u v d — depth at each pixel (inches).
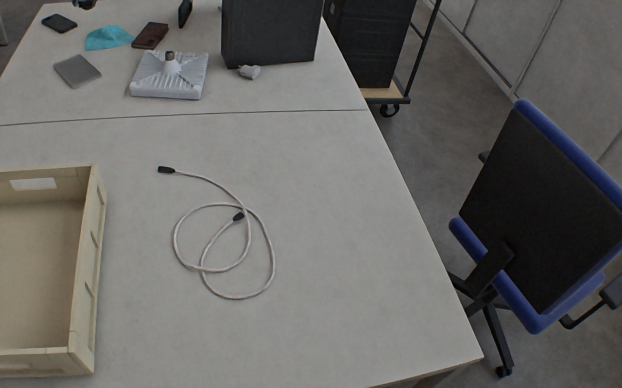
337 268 34.24
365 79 91.02
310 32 51.91
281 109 47.44
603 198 31.48
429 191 84.66
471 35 133.51
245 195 37.95
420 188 84.82
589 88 89.29
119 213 34.15
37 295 27.13
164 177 37.75
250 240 34.48
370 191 40.90
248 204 37.29
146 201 35.53
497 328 60.44
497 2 118.96
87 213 28.13
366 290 33.24
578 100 92.94
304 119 46.87
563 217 35.97
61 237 30.83
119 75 47.22
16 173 29.59
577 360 62.39
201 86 46.54
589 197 32.70
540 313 42.08
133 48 51.61
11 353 20.37
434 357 30.02
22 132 38.39
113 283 29.73
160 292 30.04
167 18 58.33
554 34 97.91
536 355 62.33
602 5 82.22
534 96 107.52
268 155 41.99
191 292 30.54
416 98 107.74
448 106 107.90
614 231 31.12
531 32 106.99
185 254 32.68
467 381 58.01
